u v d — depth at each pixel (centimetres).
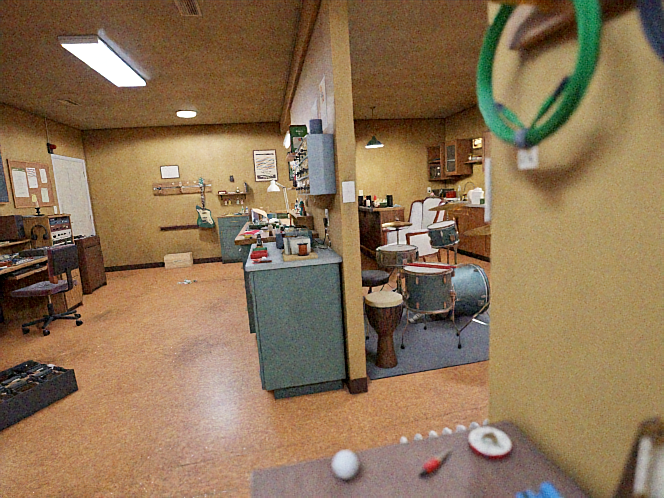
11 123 439.9
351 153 199.7
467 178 681.6
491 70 54.2
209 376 252.5
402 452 58.6
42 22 247.8
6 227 401.2
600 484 46.1
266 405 213.8
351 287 210.8
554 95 41.6
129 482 157.5
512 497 48.2
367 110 633.6
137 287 529.1
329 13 186.9
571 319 49.5
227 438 185.6
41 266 382.9
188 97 476.4
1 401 203.6
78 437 190.2
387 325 240.4
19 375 234.7
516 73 55.8
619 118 39.9
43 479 159.8
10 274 341.0
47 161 514.2
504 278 63.8
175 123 634.1
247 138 678.1
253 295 206.2
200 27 280.2
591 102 43.2
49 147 516.7
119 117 555.8
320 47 220.8
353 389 220.0
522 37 50.3
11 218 401.9
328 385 225.0
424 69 421.8
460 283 312.8
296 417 200.6
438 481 52.1
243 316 375.4
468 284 313.5
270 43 321.6
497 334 67.3
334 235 230.7
